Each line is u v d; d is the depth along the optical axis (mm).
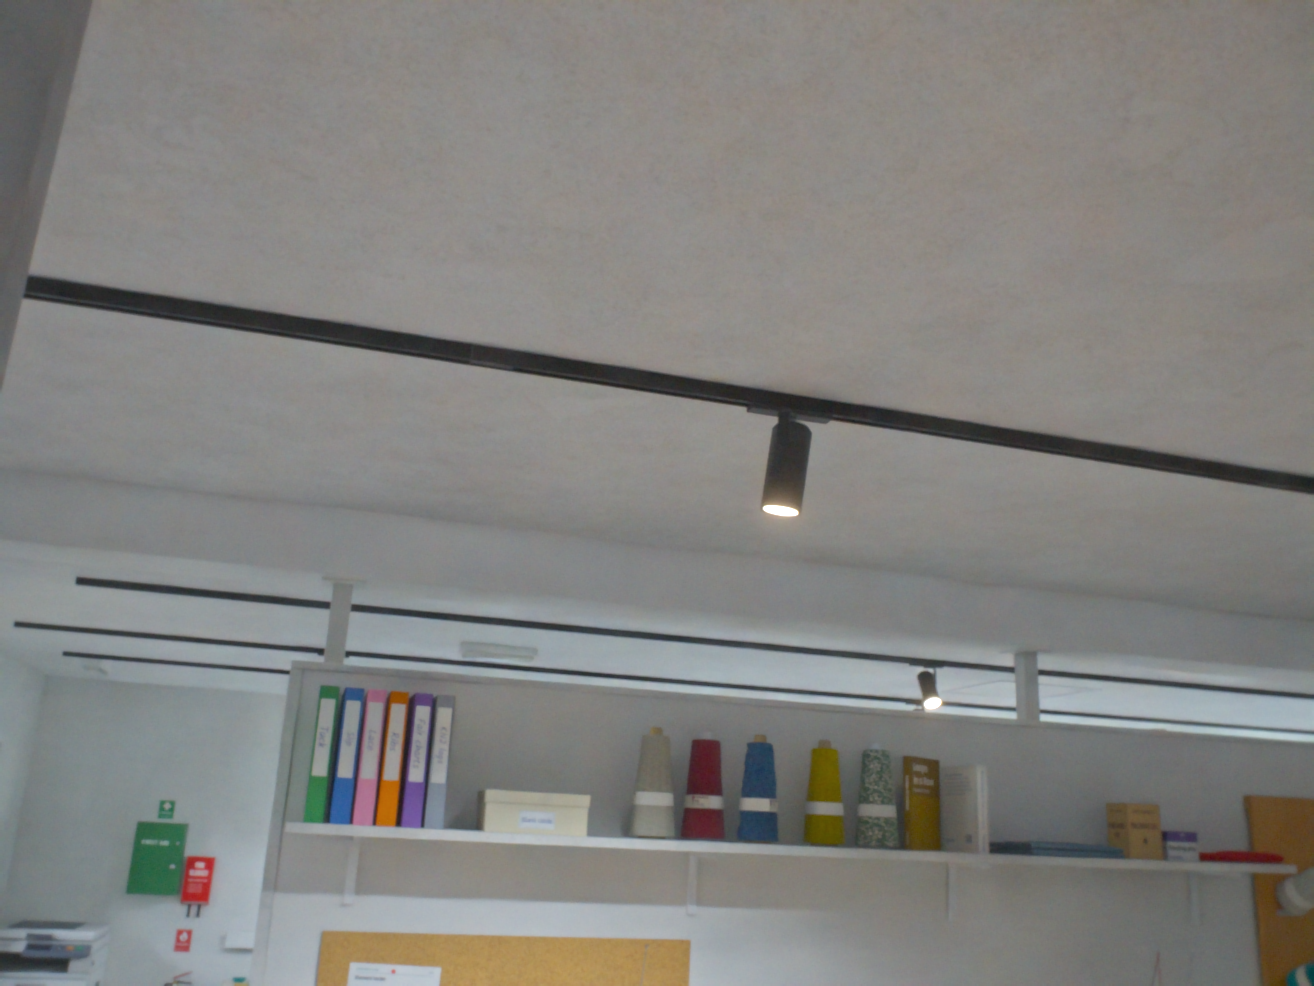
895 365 1795
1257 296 1509
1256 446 2070
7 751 6595
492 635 4691
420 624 4507
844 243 1431
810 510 2631
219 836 7330
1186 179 1253
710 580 3041
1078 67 1081
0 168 803
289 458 2434
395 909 2662
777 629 3220
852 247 1440
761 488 2480
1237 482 2190
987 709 6235
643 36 1071
